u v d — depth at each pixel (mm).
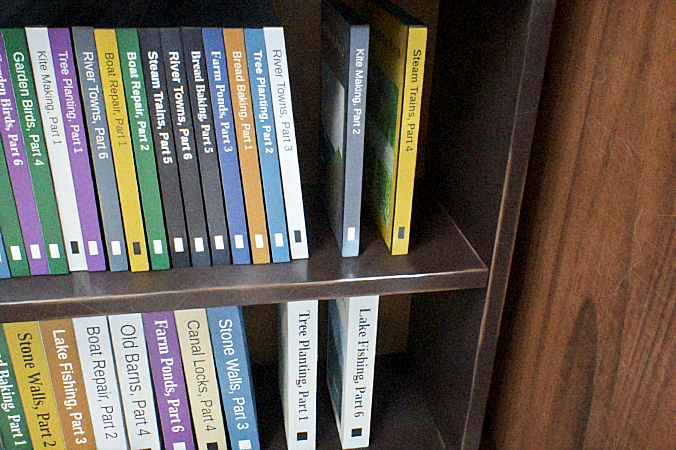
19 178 477
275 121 491
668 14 399
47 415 594
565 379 547
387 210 563
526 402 622
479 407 612
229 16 489
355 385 638
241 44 457
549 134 550
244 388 616
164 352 589
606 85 466
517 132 488
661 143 411
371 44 587
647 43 419
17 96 450
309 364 620
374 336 615
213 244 527
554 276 555
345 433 665
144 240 513
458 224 610
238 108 478
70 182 488
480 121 545
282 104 486
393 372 784
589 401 512
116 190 493
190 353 590
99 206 512
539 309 586
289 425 651
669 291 412
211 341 601
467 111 572
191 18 474
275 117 490
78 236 509
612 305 474
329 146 586
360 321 604
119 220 504
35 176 478
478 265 549
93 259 517
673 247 406
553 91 540
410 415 721
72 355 570
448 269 542
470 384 602
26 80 447
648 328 434
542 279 577
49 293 494
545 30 456
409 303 786
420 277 535
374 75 583
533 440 612
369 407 655
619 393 471
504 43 492
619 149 455
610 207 469
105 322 562
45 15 466
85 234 507
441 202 654
